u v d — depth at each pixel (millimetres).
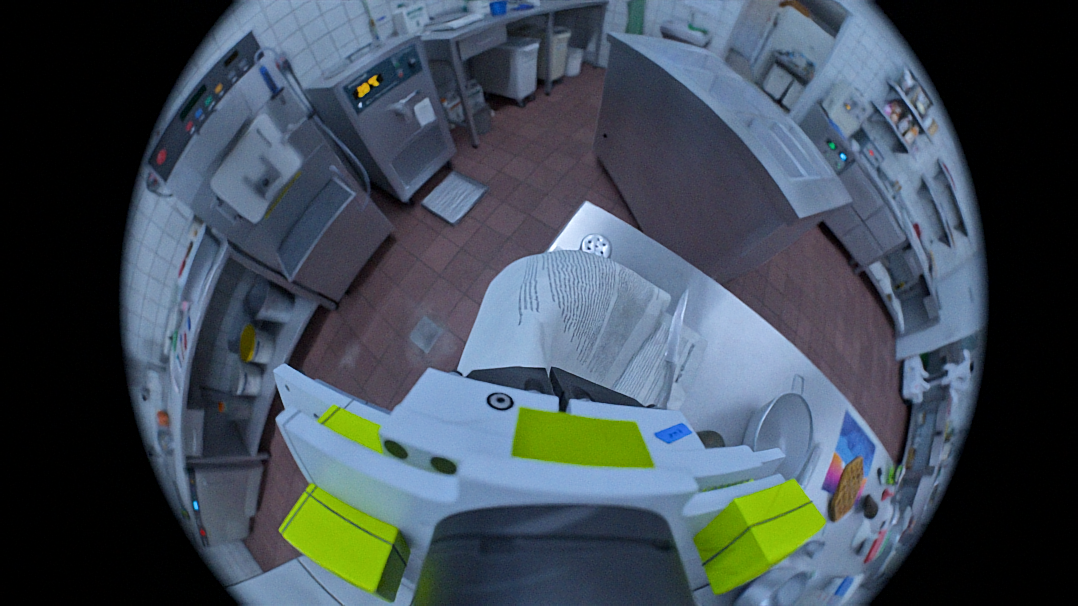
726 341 362
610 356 276
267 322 996
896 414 926
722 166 659
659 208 1111
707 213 818
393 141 1009
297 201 658
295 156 522
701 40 1188
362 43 765
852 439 278
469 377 79
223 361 762
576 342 190
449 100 1578
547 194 1519
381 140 941
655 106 825
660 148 926
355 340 1197
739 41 3261
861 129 737
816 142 1054
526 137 1701
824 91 875
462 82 1136
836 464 265
